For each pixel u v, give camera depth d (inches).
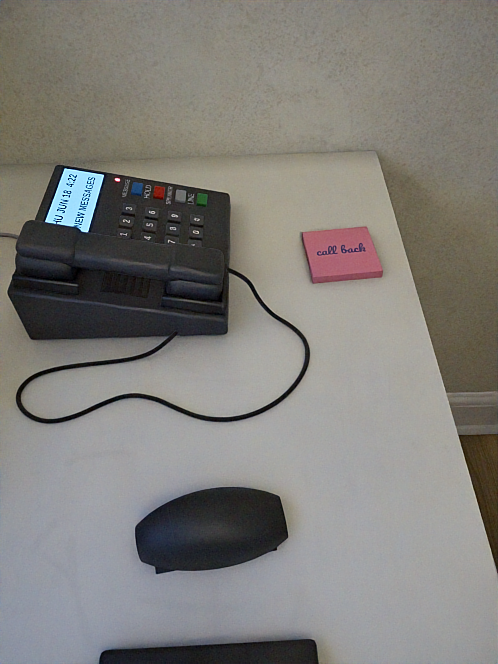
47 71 27.11
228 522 15.87
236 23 25.52
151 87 27.76
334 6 25.00
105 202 24.25
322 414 19.59
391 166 31.27
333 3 24.91
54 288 20.19
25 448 19.14
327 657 14.70
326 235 25.27
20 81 27.46
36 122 29.11
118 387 20.67
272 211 27.20
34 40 26.00
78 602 15.82
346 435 19.01
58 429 19.58
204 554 15.68
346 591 15.76
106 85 27.66
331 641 14.95
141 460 18.68
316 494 17.67
